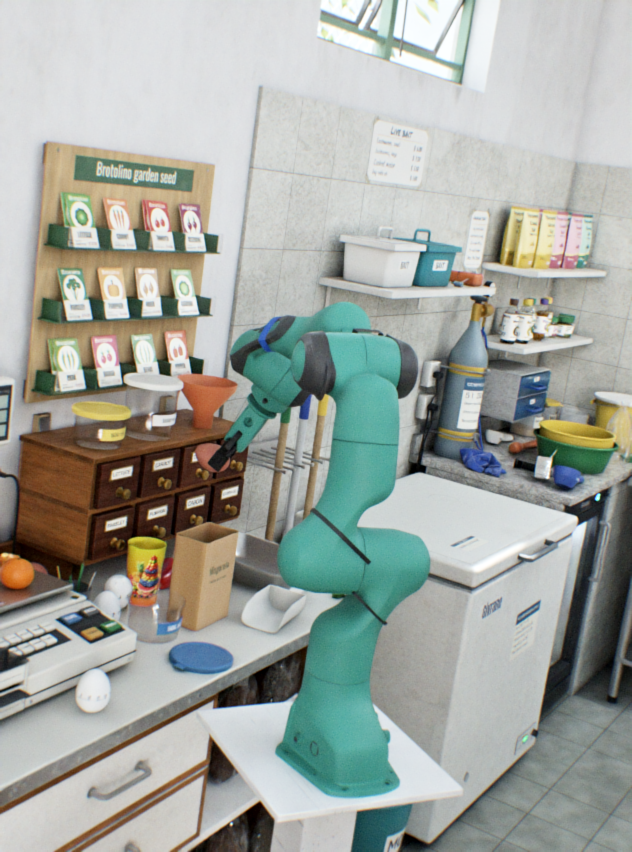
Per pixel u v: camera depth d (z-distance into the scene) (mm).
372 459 1865
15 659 1918
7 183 2307
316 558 1853
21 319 2420
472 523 3578
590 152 4915
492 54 4040
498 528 3566
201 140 2790
